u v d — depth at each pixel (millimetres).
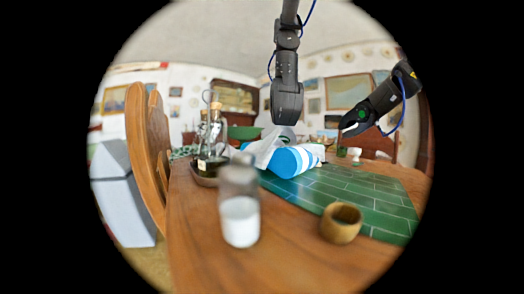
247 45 1509
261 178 271
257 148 322
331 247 80
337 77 1336
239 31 1139
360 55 942
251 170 89
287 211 152
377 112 188
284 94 267
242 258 76
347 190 194
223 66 2206
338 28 778
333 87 1433
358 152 455
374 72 863
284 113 285
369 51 796
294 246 90
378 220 91
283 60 241
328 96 1531
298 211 150
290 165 250
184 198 160
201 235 96
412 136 610
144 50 851
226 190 80
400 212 82
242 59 1972
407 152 686
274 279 55
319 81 1594
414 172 215
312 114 1820
